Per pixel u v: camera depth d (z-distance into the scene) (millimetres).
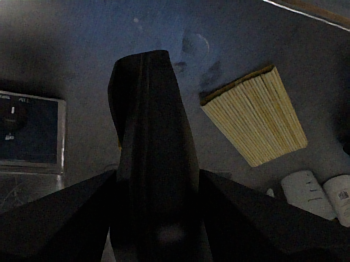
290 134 602
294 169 736
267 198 79
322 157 716
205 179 99
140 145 97
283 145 628
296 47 451
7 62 382
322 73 503
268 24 412
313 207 833
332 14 459
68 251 66
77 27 365
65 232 63
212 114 510
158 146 112
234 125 549
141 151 94
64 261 64
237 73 468
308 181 799
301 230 61
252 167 693
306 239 58
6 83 405
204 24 393
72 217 67
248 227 66
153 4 361
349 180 792
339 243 56
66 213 68
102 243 92
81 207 72
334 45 462
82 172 585
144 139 99
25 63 388
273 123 568
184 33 397
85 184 88
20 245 54
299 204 860
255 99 511
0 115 349
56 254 60
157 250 83
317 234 60
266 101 517
